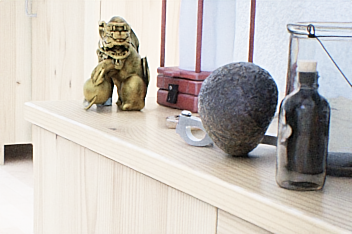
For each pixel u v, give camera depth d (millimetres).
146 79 1156
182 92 1146
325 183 748
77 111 1134
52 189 1164
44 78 3216
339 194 710
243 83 797
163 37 1182
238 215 732
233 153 849
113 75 1147
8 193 2960
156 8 2836
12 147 3760
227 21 1136
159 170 857
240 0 1531
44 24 3183
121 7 2792
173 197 855
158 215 887
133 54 1145
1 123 3359
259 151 884
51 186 1167
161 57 1187
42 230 1210
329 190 723
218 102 800
